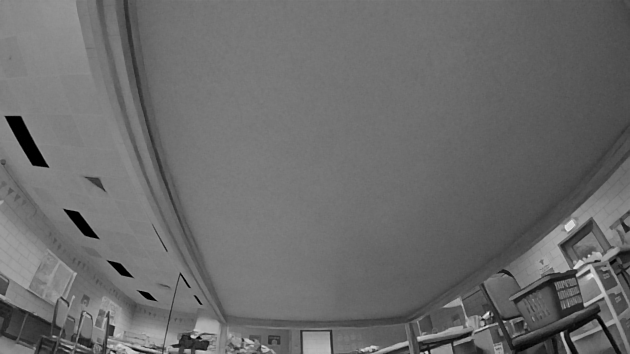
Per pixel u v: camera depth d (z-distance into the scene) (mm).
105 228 4377
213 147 435
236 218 599
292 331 7009
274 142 437
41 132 2461
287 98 374
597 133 416
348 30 298
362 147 454
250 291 989
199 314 8315
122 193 3589
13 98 1944
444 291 1172
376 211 602
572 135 426
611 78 302
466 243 774
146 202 501
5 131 2267
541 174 527
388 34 302
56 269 4309
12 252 2906
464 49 311
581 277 1077
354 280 931
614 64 278
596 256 1171
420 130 427
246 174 491
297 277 882
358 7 274
